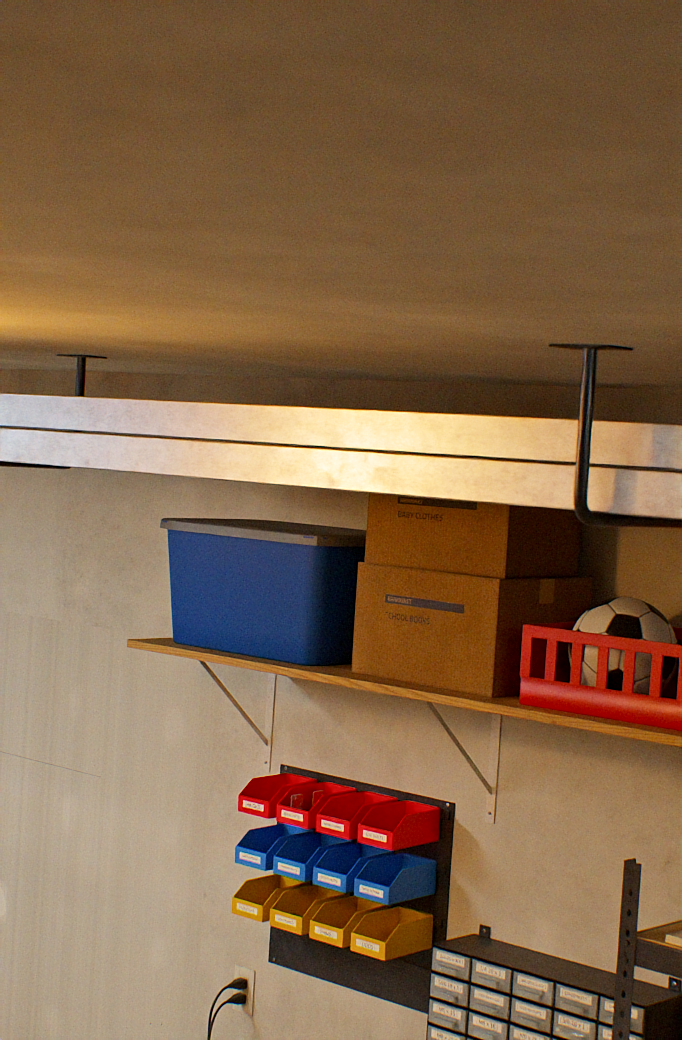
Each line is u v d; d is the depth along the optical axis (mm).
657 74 773
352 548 4219
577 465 2630
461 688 3902
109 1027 5163
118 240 1587
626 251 1428
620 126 898
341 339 2866
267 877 4677
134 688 5112
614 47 728
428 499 3985
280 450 3079
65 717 5307
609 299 1860
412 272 1707
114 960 5153
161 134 1009
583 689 3673
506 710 3734
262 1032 4767
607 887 4070
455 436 2867
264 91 866
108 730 5182
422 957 4412
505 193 1153
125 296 2241
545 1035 4128
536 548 3958
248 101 894
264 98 884
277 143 1015
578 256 1484
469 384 4345
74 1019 5264
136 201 1310
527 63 768
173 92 883
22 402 3579
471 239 1413
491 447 2820
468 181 1112
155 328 2887
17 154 1118
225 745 4871
